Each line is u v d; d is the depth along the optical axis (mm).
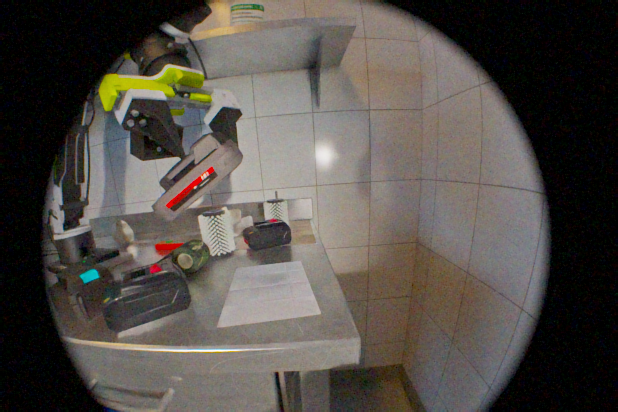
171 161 787
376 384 1076
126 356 229
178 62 226
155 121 204
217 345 226
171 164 790
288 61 637
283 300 302
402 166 795
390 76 705
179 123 748
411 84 711
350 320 251
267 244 527
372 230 866
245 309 288
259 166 796
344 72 703
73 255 430
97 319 275
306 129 760
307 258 447
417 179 809
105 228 834
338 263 907
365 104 734
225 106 278
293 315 268
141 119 202
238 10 501
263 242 522
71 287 248
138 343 230
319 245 521
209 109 285
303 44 544
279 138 768
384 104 733
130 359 230
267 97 728
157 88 214
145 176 801
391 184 815
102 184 806
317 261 428
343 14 642
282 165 795
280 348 223
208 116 290
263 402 274
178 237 687
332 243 881
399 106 734
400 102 730
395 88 716
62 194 388
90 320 268
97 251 495
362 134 764
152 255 544
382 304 964
